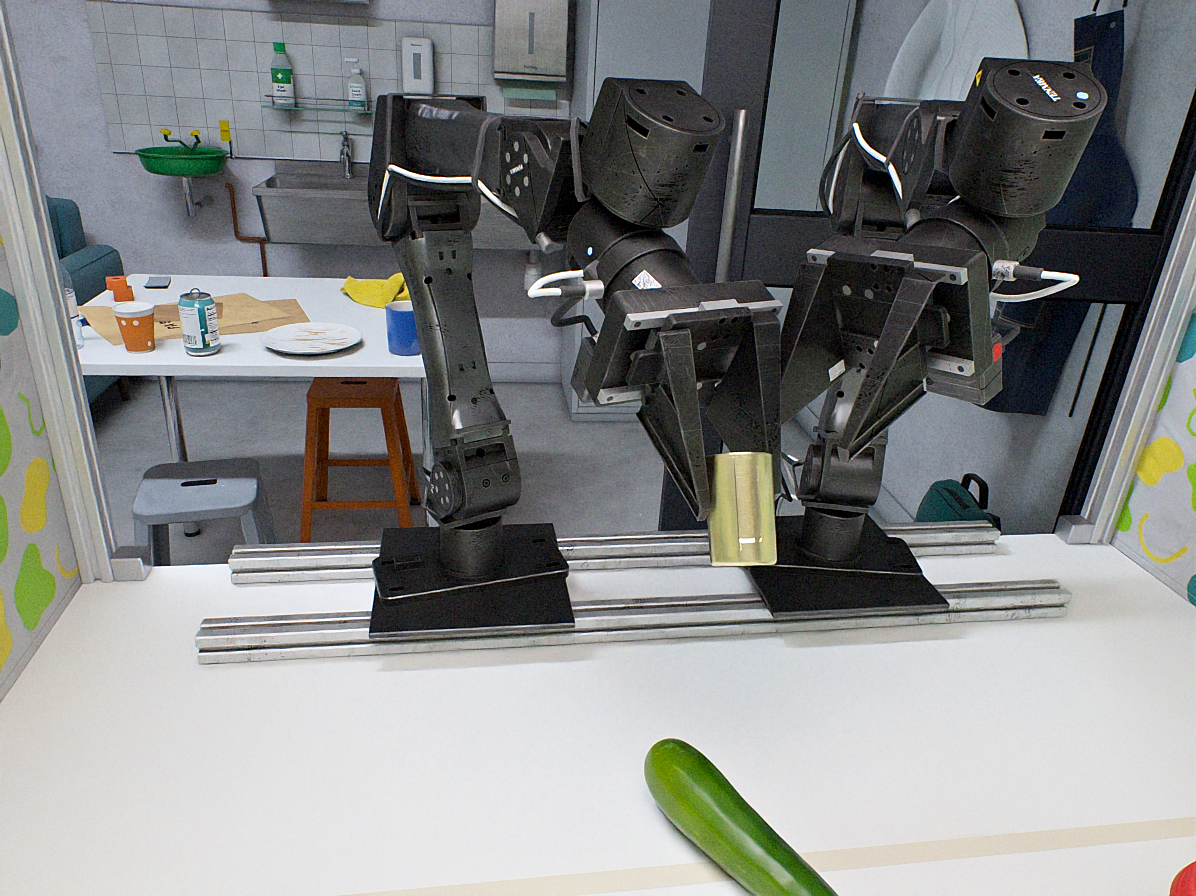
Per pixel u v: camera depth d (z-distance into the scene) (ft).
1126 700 2.559
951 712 2.467
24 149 2.276
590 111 9.399
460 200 2.489
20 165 2.266
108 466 9.131
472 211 2.539
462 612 2.581
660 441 1.548
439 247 2.459
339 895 1.828
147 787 2.062
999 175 1.494
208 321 5.314
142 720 2.263
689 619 2.686
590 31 9.062
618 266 1.604
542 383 12.201
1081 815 2.143
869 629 2.817
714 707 2.431
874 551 2.986
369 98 10.371
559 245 10.207
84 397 2.623
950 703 2.503
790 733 2.352
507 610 2.603
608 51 9.167
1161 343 3.075
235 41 9.932
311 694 2.389
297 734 2.248
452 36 10.205
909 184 1.826
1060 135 1.450
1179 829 2.118
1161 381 3.145
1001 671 2.653
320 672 2.475
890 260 1.477
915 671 2.629
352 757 2.185
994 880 1.953
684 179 1.536
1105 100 1.424
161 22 9.756
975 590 2.903
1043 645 2.789
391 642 2.555
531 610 2.610
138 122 10.154
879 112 2.407
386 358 5.552
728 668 2.593
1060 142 1.422
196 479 5.810
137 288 6.755
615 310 1.471
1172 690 2.614
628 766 2.209
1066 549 3.380
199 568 2.927
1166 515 3.169
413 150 2.306
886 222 2.589
